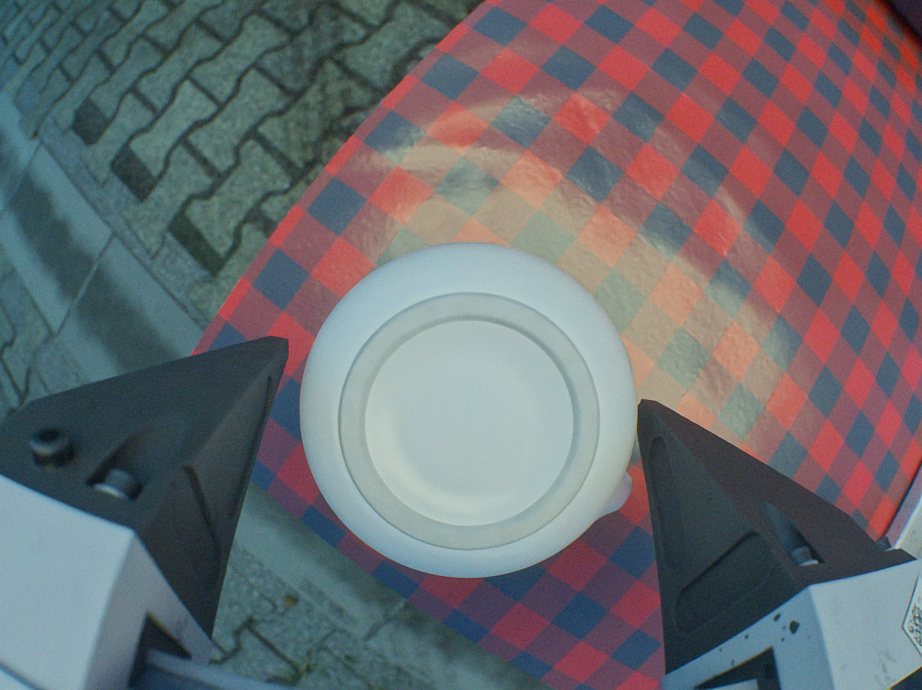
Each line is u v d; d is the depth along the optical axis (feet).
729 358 0.507
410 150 0.520
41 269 3.050
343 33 2.944
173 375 0.243
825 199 0.500
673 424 0.321
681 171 0.509
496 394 0.298
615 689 0.510
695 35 0.507
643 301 0.511
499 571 0.310
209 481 0.203
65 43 3.057
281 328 0.524
